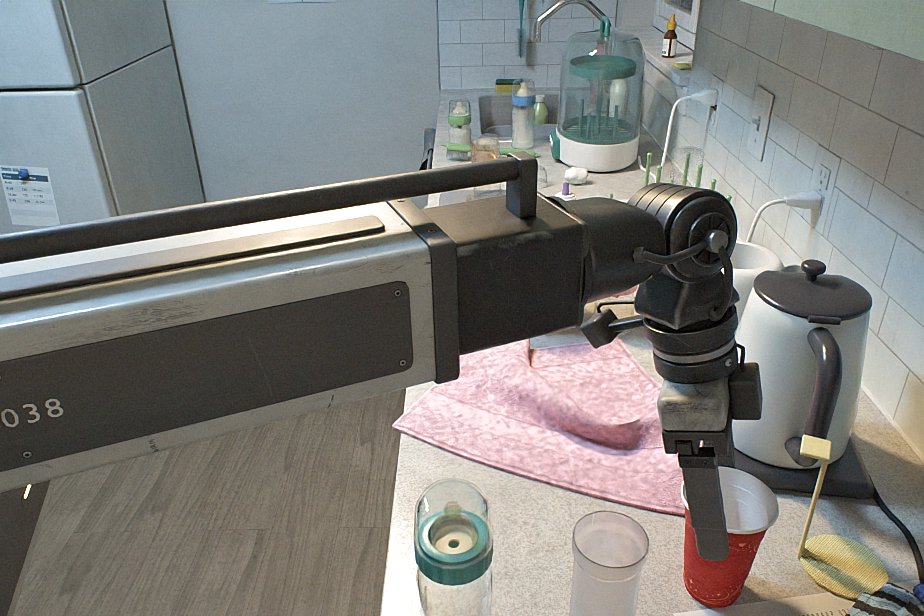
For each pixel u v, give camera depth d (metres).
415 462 0.821
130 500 2.051
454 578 0.528
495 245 0.428
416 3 2.393
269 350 0.387
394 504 0.763
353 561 1.845
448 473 0.804
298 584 1.785
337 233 0.414
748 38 1.289
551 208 0.473
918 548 0.693
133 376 0.363
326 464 2.171
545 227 0.445
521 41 2.393
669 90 1.767
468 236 0.435
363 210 0.453
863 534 0.717
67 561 1.861
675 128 1.746
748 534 0.582
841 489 0.752
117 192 2.023
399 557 0.701
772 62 1.190
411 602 0.655
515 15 2.407
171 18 2.410
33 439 0.357
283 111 2.563
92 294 0.359
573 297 0.469
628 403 0.903
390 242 0.409
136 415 0.373
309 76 2.505
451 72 2.496
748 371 0.557
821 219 1.033
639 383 0.940
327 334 0.397
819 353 0.667
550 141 1.802
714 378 0.541
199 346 0.370
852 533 0.718
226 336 0.373
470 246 0.424
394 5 2.395
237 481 2.112
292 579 1.799
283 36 2.440
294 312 0.383
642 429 0.824
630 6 2.309
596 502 0.761
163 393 0.373
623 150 1.674
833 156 0.996
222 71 2.495
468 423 0.875
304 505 2.022
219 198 2.720
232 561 1.852
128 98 2.100
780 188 1.168
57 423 0.358
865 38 0.342
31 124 1.851
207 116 2.570
